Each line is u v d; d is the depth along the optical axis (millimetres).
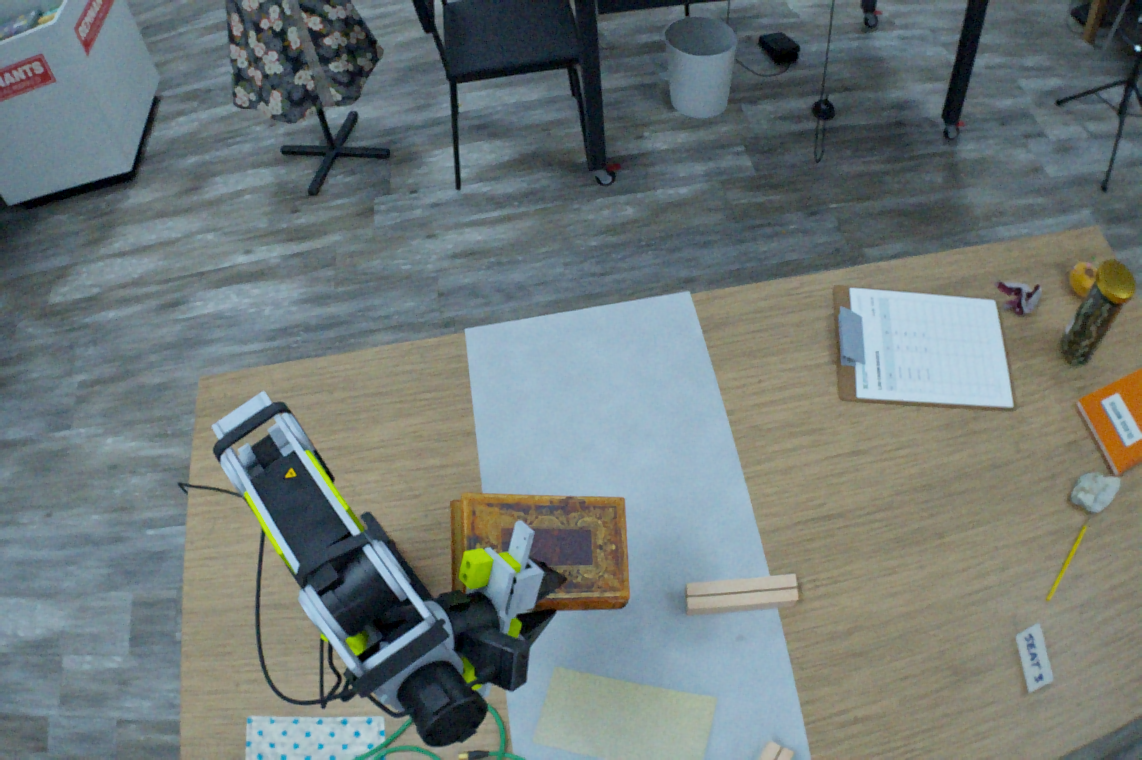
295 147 2914
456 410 1317
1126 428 1089
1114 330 1216
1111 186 2379
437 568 1163
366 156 2854
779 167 2597
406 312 2434
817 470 1170
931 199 2440
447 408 1321
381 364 1388
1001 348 1233
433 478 1251
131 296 2634
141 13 3869
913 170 2524
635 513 1174
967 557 1045
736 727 967
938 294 1318
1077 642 925
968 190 2445
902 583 1043
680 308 1376
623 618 1083
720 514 1153
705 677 1015
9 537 2128
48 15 2781
